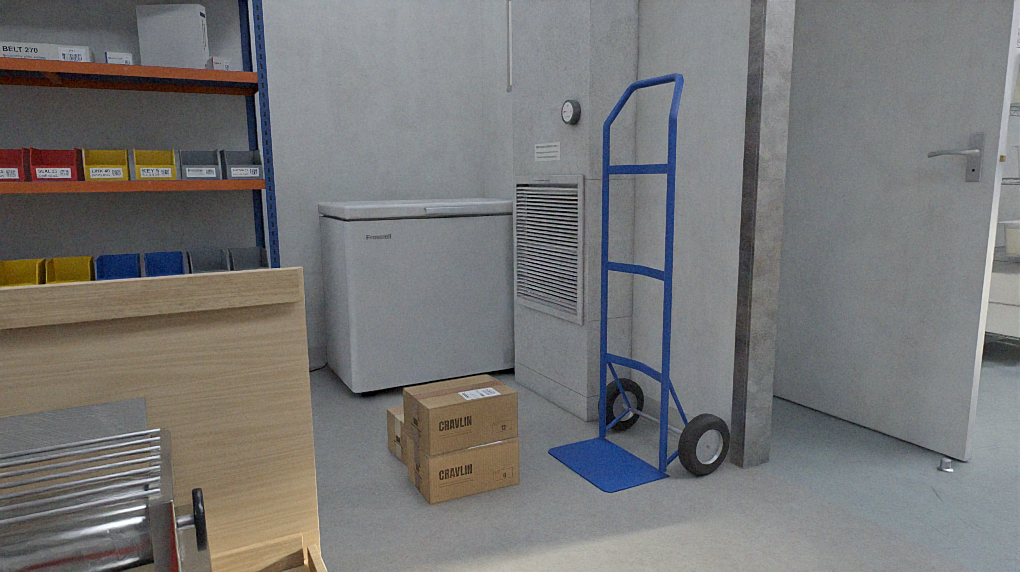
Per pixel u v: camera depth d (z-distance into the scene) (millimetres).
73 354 1205
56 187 2414
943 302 2197
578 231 2500
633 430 2500
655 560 1653
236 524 1385
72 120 2787
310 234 3314
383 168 3441
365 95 3345
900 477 2090
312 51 3197
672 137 1935
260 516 1407
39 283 2484
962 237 2128
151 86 2895
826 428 2498
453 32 3516
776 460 2224
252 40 3066
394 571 1619
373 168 3417
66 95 2765
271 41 3105
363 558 1676
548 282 2819
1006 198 3631
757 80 1972
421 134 3512
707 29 2144
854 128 2424
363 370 2838
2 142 2687
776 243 2080
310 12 3167
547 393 2842
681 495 1988
